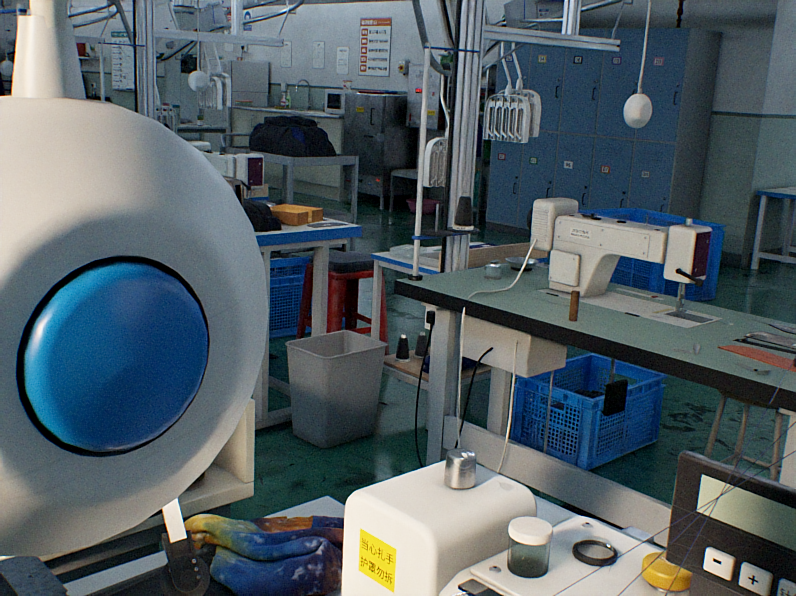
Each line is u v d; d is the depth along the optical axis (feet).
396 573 1.704
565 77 25.354
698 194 24.360
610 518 7.610
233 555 3.442
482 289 8.458
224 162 12.413
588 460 10.654
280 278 15.219
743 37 23.021
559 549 1.765
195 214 0.500
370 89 33.513
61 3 0.479
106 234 0.459
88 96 48.508
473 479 1.797
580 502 7.822
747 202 23.512
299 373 10.999
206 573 2.490
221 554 3.402
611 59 24.204
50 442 0.460
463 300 8.050
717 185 24.055
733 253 23.955
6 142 0.448
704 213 24.431
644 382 11.122
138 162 0.484
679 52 22.752
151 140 0.501
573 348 15.766
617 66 24.099
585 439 10.587
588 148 25.104
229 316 0.520
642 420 11.766
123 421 0.473
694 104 23.274
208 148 13.292
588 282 8.270
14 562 2.902
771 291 21.229
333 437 11.018
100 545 4.142
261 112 35.461
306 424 11.105
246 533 3.538
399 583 1.701
